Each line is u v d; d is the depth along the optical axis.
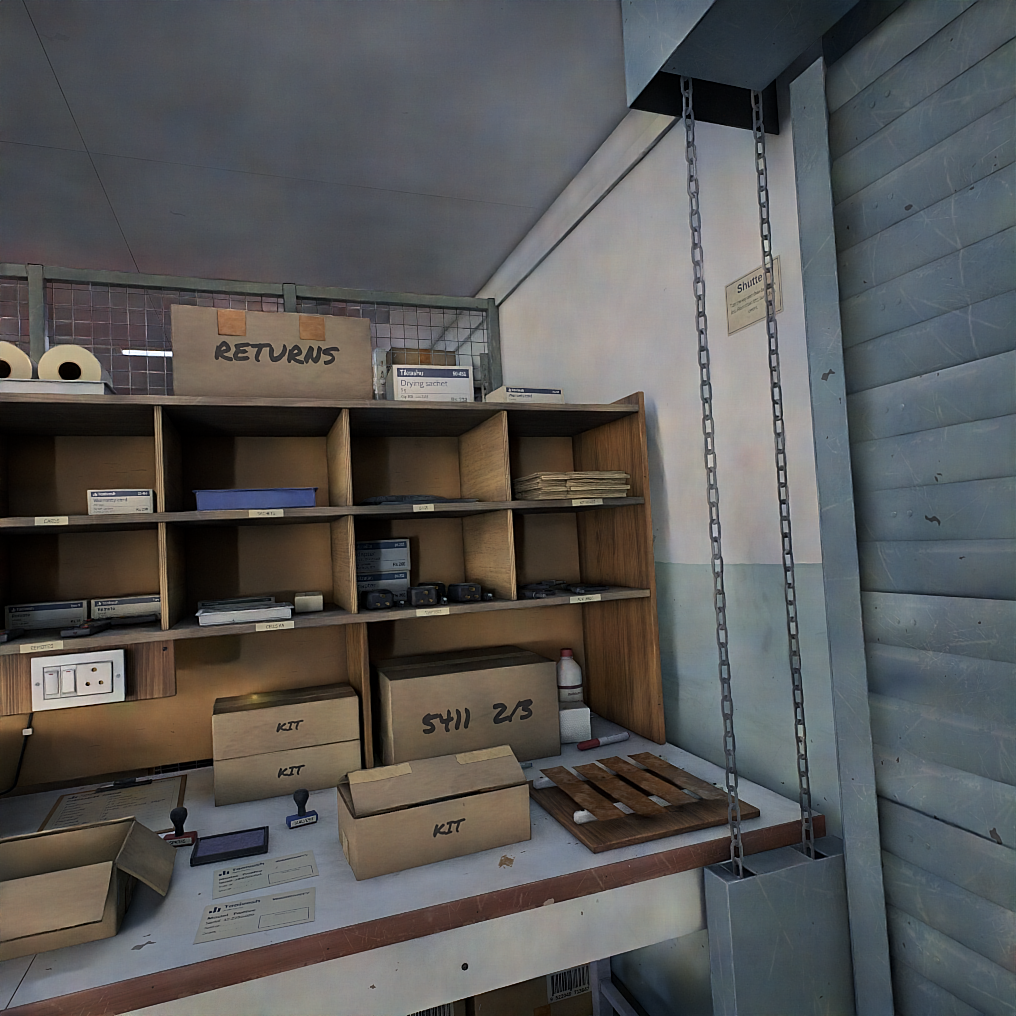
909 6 0.942
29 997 0.749
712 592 1.427
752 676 1.321
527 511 1.603
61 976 0.783
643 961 1.754
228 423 1.410
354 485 1.654
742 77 1.047
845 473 0.994
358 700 1.378
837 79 1.055
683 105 1.052
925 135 0.925
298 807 1.170
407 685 1.367
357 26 1.347
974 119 0.866
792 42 0.978
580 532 1.827
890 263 0.971
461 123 1.673
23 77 1.443
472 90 1.554
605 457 1.682
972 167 0.859
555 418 1.557
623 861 0.978
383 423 1.503
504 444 1.428
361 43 1.393
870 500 1.007
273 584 1.580
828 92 1.072
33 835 0.969
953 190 0.886
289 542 1.597
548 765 1.408
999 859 0.835
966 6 0.873
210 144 1.706
